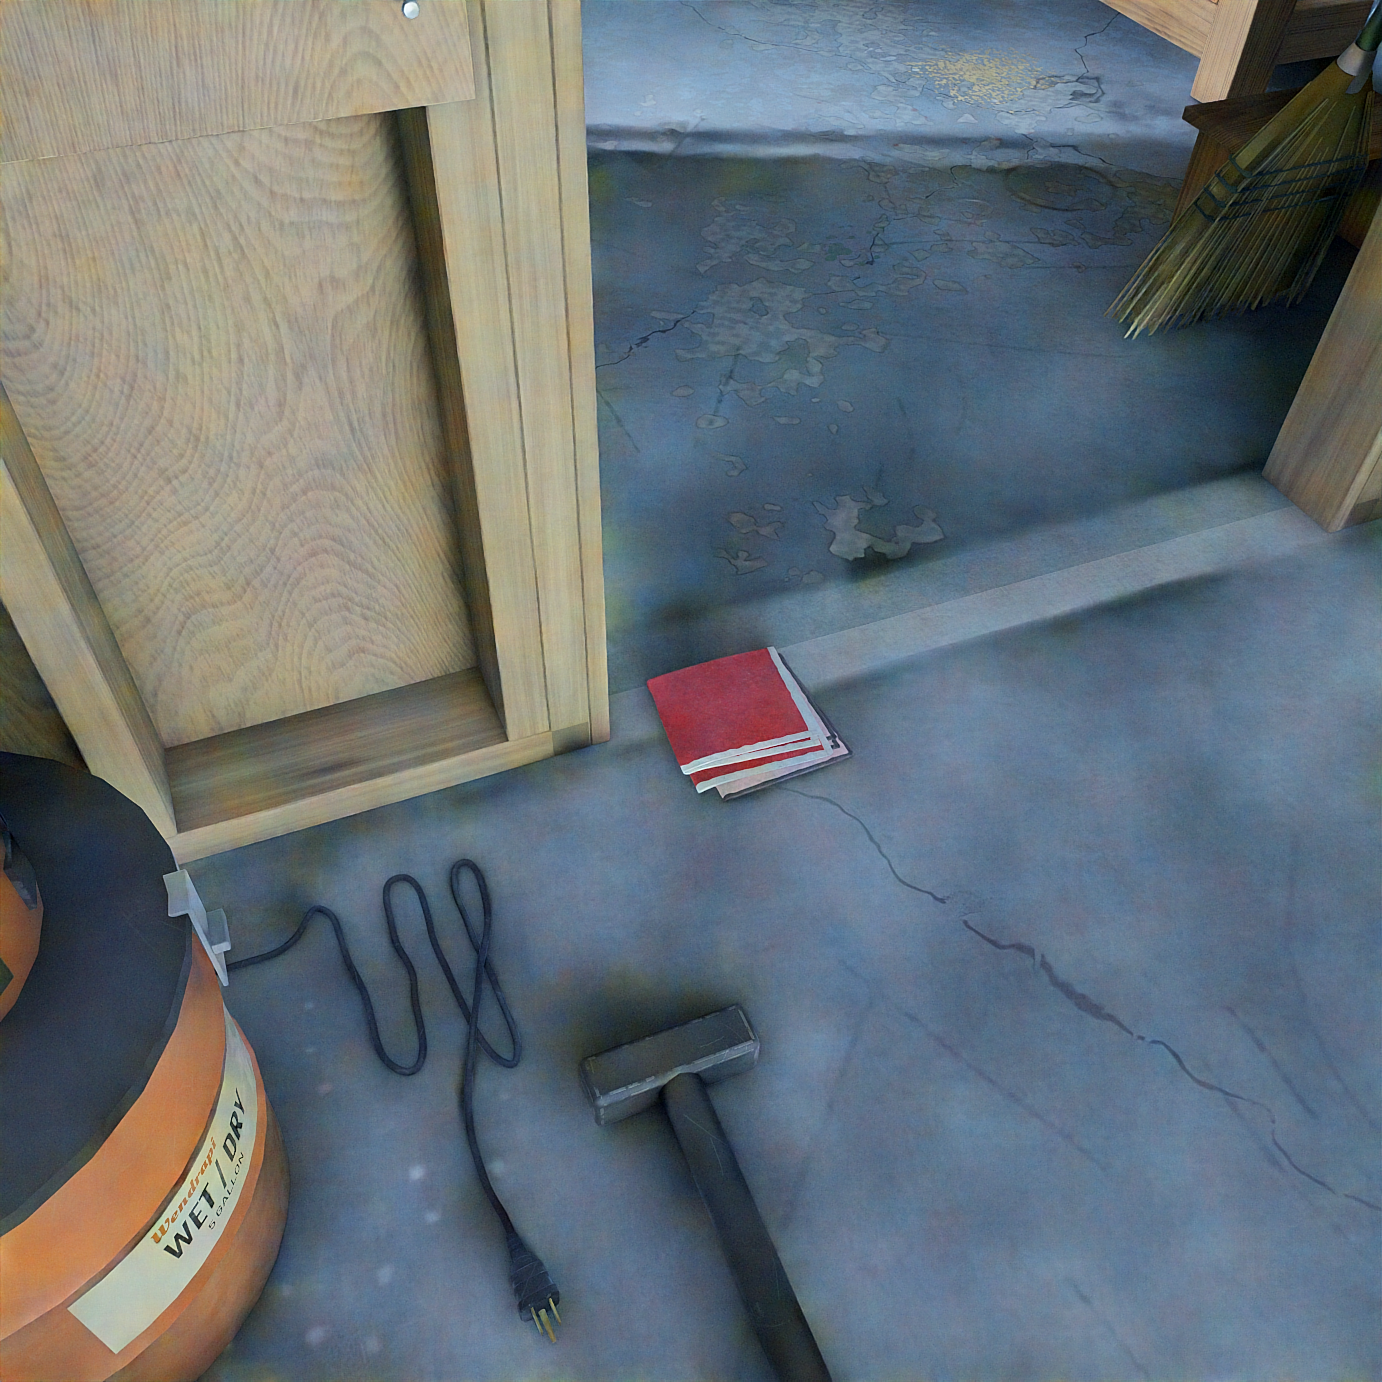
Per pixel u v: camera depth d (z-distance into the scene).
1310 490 1.402
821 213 1.894
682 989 0.992
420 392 0.953
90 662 0.884
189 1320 0.745
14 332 0.809
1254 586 1.333
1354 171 1.543
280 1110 0.917
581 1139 0.907
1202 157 1.783
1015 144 2.075
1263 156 1.459
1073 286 1.759
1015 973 1.007
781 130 2.094
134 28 0.612
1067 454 1.488
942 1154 0.905
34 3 0.590
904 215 1.895
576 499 0.951
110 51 0.615
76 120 0.630
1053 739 1.179
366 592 1.067
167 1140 0.656
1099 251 1.830
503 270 0.796
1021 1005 0.988
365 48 0.658
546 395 0.874
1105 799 1.131
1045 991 0.997
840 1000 0.988
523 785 1.129
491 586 0.978
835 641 1.264
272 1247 0.830
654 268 1.770
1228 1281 0.848
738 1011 0.933
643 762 1.150
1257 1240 0.867
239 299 0.850
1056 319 1.698
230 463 0.933
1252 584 1.335
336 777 1.083
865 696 1.213
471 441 0.877
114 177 0.768
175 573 0.982
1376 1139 0.919
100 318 0.824
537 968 1.002
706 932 1.028
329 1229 0.860
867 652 1.254
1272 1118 0.928
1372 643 1.277
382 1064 0.943
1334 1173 0.901
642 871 1.068
